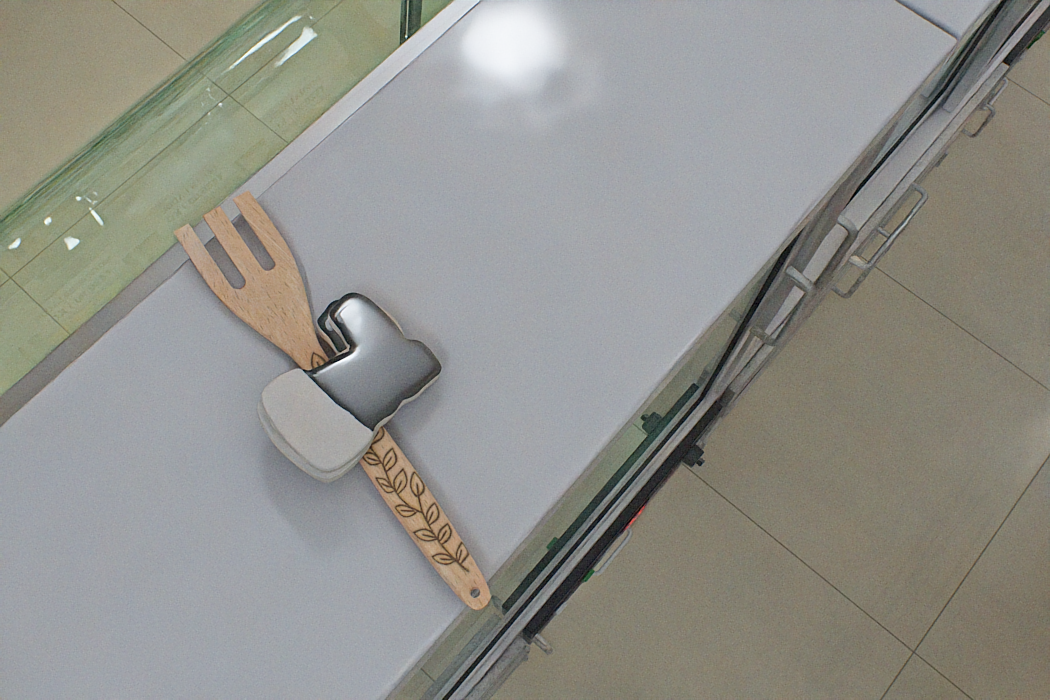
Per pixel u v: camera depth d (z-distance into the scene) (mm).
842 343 1969
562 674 1727
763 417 1909
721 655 1742
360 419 550
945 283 2022
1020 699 1721
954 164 2130
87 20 2245
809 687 1724
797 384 1935
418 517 544
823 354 1960
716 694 1717
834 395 1928
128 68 2197
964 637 1759
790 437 1895
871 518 1837
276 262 611
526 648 1366
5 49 2212
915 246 2054
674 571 1796
